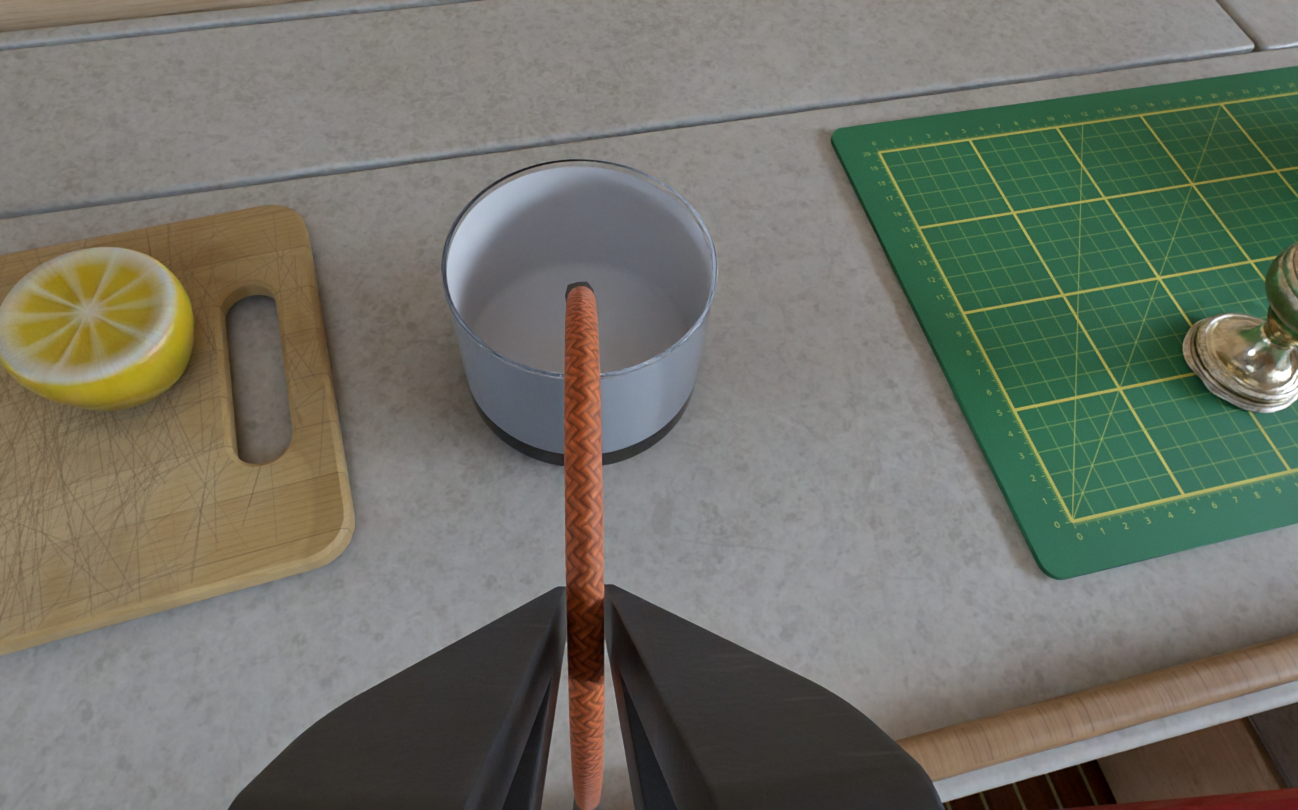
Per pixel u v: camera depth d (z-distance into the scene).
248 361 0.330
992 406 0.335
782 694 0.088
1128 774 1.013
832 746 0.075
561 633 0.135
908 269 0.368
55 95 0.396
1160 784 0.961
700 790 0.072
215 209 0.367
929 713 0.277
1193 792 0.912
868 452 0.325
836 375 0.341
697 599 0.292
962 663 0.286
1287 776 0.778
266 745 0.262
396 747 0.077
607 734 0.269
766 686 0.091
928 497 0.316
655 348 0.332
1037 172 0.402
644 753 0.113
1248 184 0.406
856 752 0.074
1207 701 0.264
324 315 0.342
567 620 0.132
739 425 0.327
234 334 0.335
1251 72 0.449
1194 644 0.294
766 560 0.301
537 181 0.303
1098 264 0.375
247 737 0.262
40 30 0.418
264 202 0.370
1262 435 0.335
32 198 0.365
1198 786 0.903
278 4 0.438
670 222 0.308
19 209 0.363
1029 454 0.325
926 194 0.391
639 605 0.126
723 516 0.308
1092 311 0.362
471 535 0.299
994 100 0.431
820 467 0.320
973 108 0.427
